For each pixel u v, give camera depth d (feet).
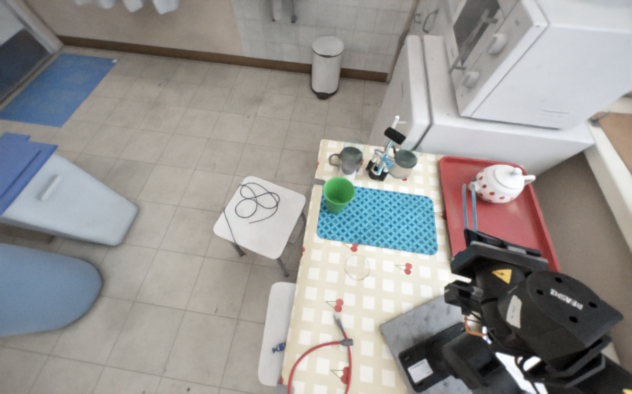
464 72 2.219
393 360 1.647
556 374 0.729
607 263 2.182
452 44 2.551
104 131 5.659
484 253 1.034
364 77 6.659
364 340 1.699
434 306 1.766
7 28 5.944
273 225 3.060
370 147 2.517
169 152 5.412
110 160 5.277
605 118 2.332
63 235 3.878
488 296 0.976
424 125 2.268
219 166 5.263
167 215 4.698
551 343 0.707
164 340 3.724
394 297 1.836
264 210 3.155
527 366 1.633
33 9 6.344
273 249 2.915
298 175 5.197
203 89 6.408
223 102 6.194
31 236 4.096
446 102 2.352
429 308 1.759
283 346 2.399
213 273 4.206
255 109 6.101
